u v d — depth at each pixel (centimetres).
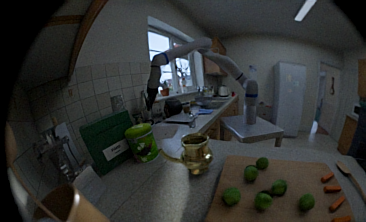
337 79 123.1
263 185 20.9
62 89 27.1
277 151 34.3
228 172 26.5
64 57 13.7
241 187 21.7
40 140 18.3
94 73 43.5
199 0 75.6
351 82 69.9
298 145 176.3
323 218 8.8
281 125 202.8
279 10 65.0
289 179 20.3
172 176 30.0
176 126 67.5
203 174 29.8
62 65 16.6
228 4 82.5
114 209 19.1
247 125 74.2
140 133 31.8
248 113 71.9
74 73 30.9
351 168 14.6
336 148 132.6
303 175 19.9
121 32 47.2
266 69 208.8
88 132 24.4
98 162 28.3
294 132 193.8
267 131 62.6
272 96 234.7
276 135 62.4
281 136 63.4
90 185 19.5
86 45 29.8
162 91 113.0
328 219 7.9
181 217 18.7
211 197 22.8
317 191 14.4
